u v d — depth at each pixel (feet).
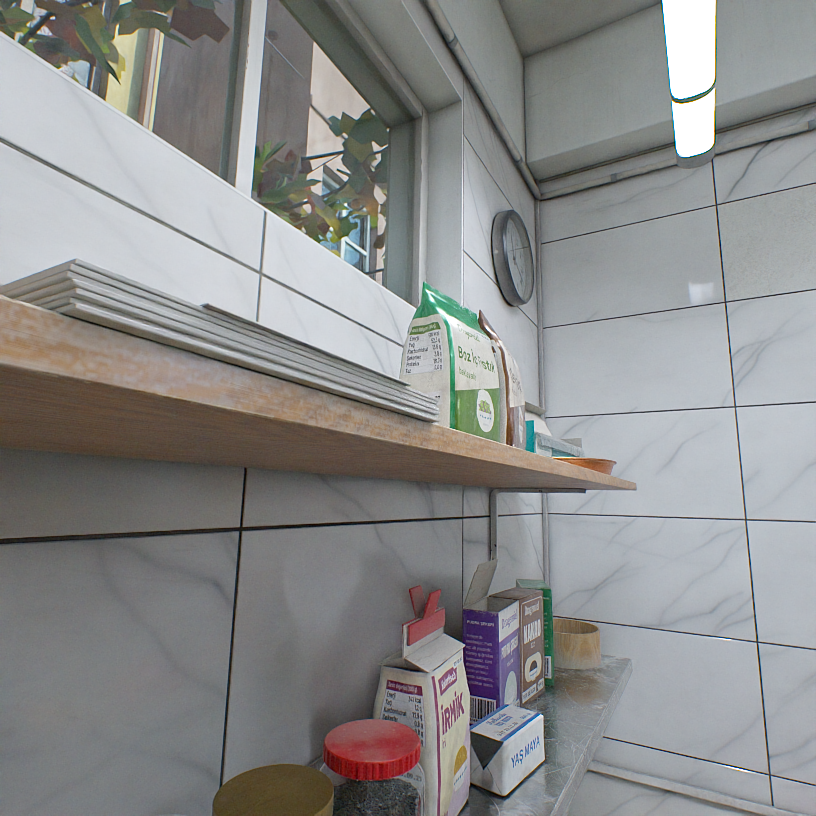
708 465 4.660
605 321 5.320
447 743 1.857
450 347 2.154
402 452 1.146
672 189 5.213
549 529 5.248
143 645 1.529
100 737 1.406
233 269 1.932
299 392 0.737
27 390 0.526
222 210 1.909
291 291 2.204
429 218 4.078
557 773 2.243
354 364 0.823
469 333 2.300
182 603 1.650
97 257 1.492
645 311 5.144
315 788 1.317
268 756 1.912
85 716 1.377
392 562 2.742
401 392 0.960
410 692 1.842
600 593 4.919
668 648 4.577
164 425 0.775
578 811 4.707
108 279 0.490
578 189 5.644
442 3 3.901
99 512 1.445
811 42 4.467
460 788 1.953
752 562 4.385
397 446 1.016
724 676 4.348
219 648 1.759
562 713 2.881
